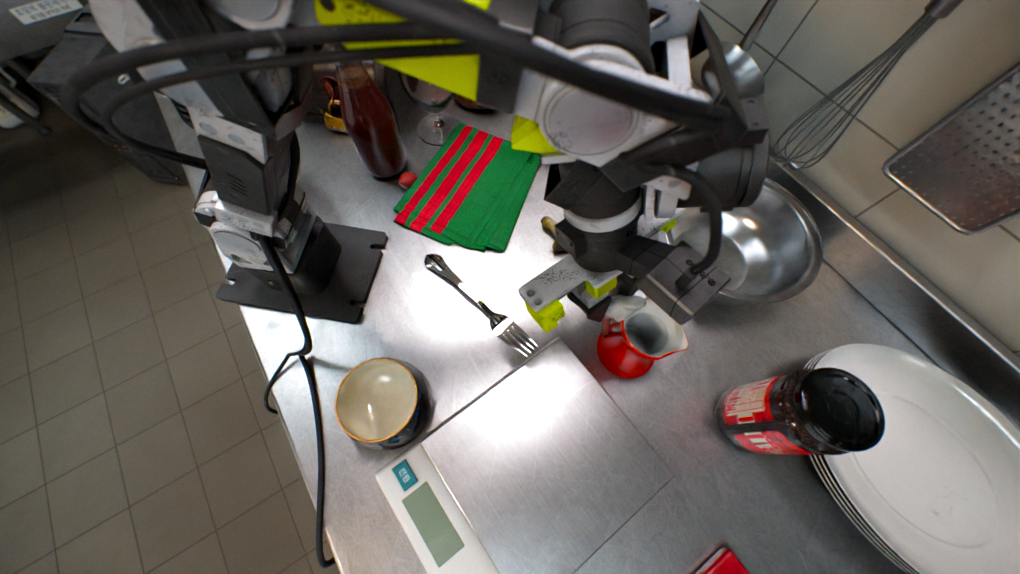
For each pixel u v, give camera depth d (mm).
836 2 375
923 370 403
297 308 334
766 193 458
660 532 372
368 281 465
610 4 162
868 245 443
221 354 1297
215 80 174
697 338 452
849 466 373
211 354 1296
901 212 415
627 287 354
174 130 568
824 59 406
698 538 371
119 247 1454
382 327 451
